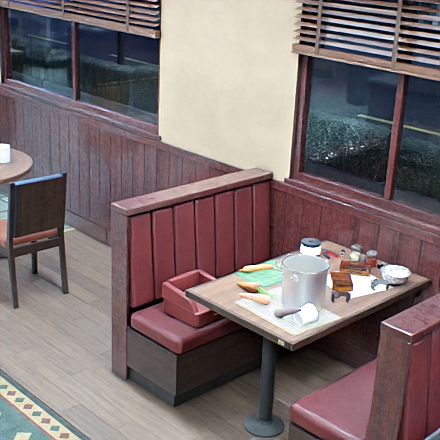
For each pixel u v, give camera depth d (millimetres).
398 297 4315
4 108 7455
